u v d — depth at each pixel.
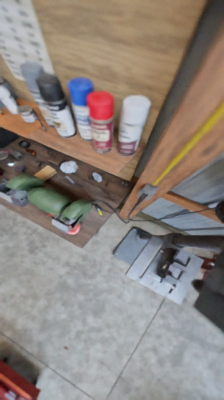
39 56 0.406
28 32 0.360
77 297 1.414
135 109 0.316
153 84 0.336
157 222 1.596
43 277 1.476
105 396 1.162
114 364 1.234
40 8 0.304
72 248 1.586
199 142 0.302
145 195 0.574
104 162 0.492
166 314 1.371
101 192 0.879
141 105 0.318
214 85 0.207
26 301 1.397
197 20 0.225
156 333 1.317
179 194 0.852
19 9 0.323
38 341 1.285
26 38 0.376
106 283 1.463
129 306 1.392
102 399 1.155
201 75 0.203
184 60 0.308
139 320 1.351
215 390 1.182
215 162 0.519
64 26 0.313
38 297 1.410
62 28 0.318
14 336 1.297
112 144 0.522
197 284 0.405
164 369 1.226
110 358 1.249
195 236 0.579
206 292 0.320
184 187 0.758
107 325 1.334
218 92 0.212
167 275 0.572
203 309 0.298
